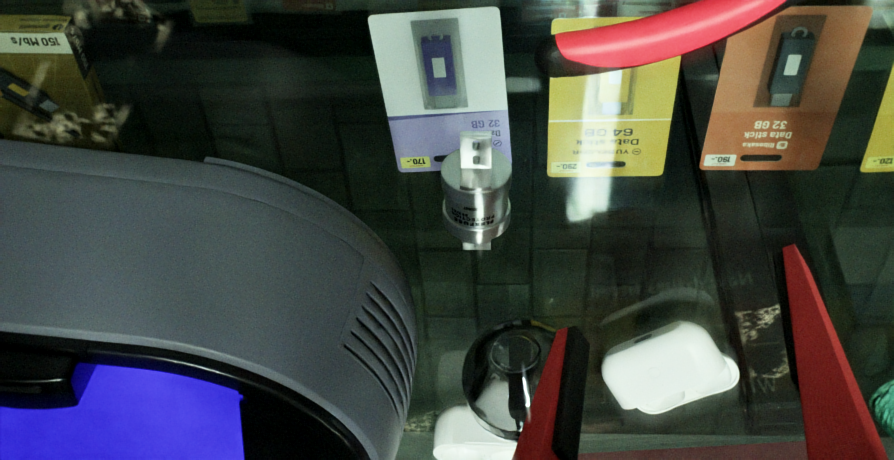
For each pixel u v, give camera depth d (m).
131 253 0.354
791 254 0.161
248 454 0.425
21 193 0.365
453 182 0.371
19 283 0.343
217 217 0.370
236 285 0.356
